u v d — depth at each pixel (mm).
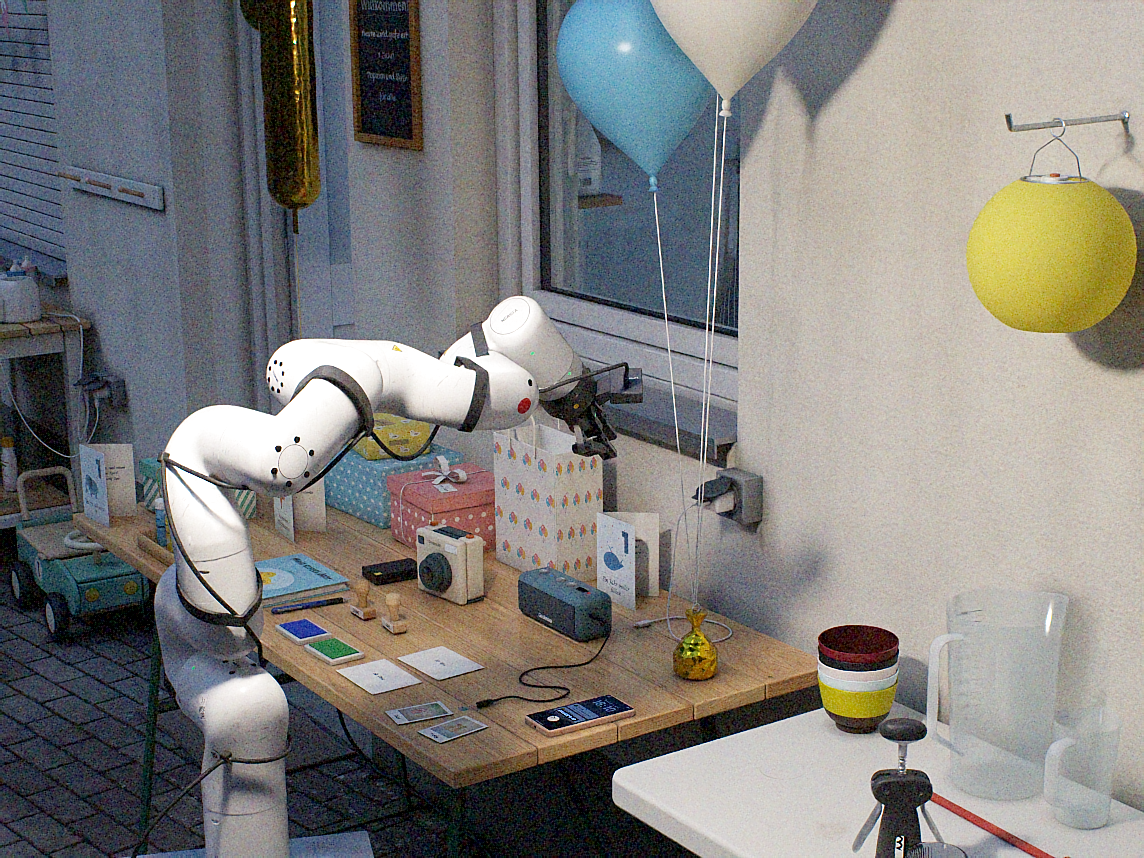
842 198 2743
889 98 2631
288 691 4800
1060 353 2437
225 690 2053
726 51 2441
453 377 2154
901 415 2706
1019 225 2192
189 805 4153
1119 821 2375
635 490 3303
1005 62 2443
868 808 2420
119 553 3504
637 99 2600
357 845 2345
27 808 4147
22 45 5952
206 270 4983
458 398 2157
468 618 3085
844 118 2714
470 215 3718
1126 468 2374
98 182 5200
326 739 4480
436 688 2788
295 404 1978
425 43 3687
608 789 3524
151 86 4907
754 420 2992
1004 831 2341
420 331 3877
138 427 5366
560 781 3668
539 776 3734
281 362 2060
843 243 2755
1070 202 2185
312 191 3732
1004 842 2322
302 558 3351
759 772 2531
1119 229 2193
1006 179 2471
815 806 2427
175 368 5058
